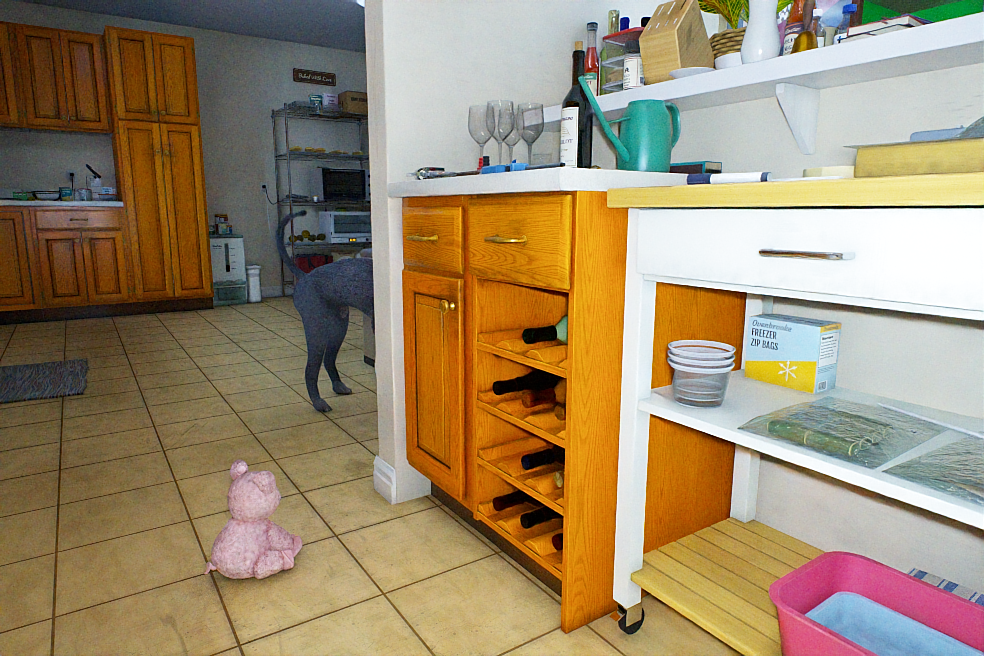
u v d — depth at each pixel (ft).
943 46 3.054
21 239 15.047
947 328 3.612
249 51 19.019
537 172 3.688
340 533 5.417
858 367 4.051
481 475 4.927
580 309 3.762
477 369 4.753
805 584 3.383
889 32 3.248
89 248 15.781
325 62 20.315
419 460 5.598
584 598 4.170
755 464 4.571
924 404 3.751
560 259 3.704
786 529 4.594
